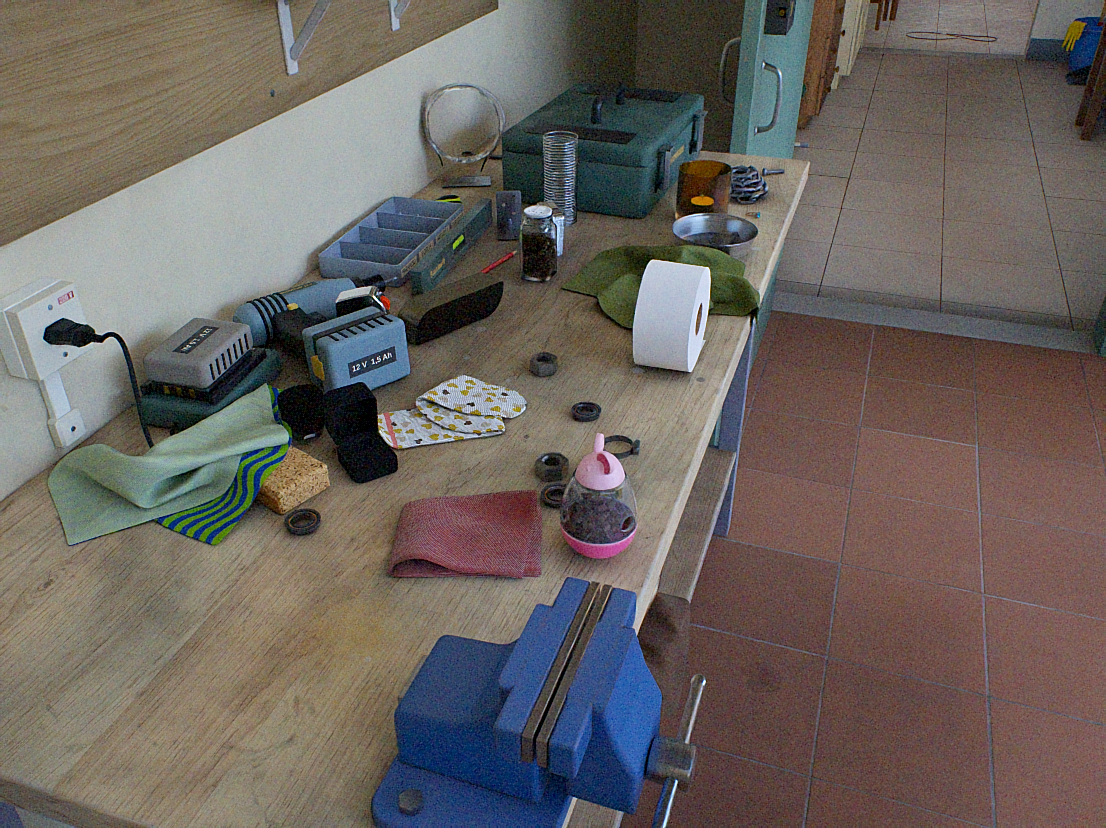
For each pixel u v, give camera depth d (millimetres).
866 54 6409
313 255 1447
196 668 788
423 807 662
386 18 1499
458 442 1059
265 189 1306
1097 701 1871
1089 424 2676
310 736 730
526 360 1211
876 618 2056
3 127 890
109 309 1074
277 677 779
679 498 974
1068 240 3757
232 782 697
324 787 692
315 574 881
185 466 943
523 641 639
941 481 2461
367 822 669
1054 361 2970
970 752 1771
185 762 712
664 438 1062
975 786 1712
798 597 2110
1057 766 1747
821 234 3838
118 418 1105
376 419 1030
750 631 2026
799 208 4079
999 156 4617
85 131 980
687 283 1118
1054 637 2010
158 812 678
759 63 1892
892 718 1835
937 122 5096
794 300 3342
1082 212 4001
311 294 1254
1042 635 2014
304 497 966
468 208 1659
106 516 952
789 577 2164
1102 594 2115
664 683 1600
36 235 965
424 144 1731
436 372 1188
